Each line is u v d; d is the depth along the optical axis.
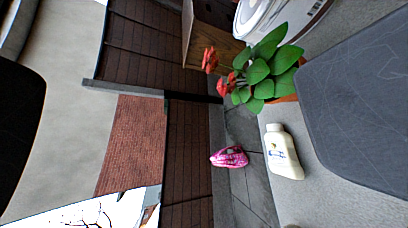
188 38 0.891
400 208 0.198
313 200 0.269
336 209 0.242
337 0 0.267
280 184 0.329
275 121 0.350
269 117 0.370
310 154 0.271
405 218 0.197
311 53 0.286
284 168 0.278
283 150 0.285
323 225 0.259
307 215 0.279
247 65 1.226
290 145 0.284
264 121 0.387
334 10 0.267
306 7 0.257
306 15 0.268
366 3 0.237
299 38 0.310
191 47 0.980
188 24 0.932
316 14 0.272
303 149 0.282
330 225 0.251
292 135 0.305
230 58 1.120
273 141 0.310
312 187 0.269
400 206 0.198
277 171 0.294
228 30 0.905
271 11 0.247
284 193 0.320
